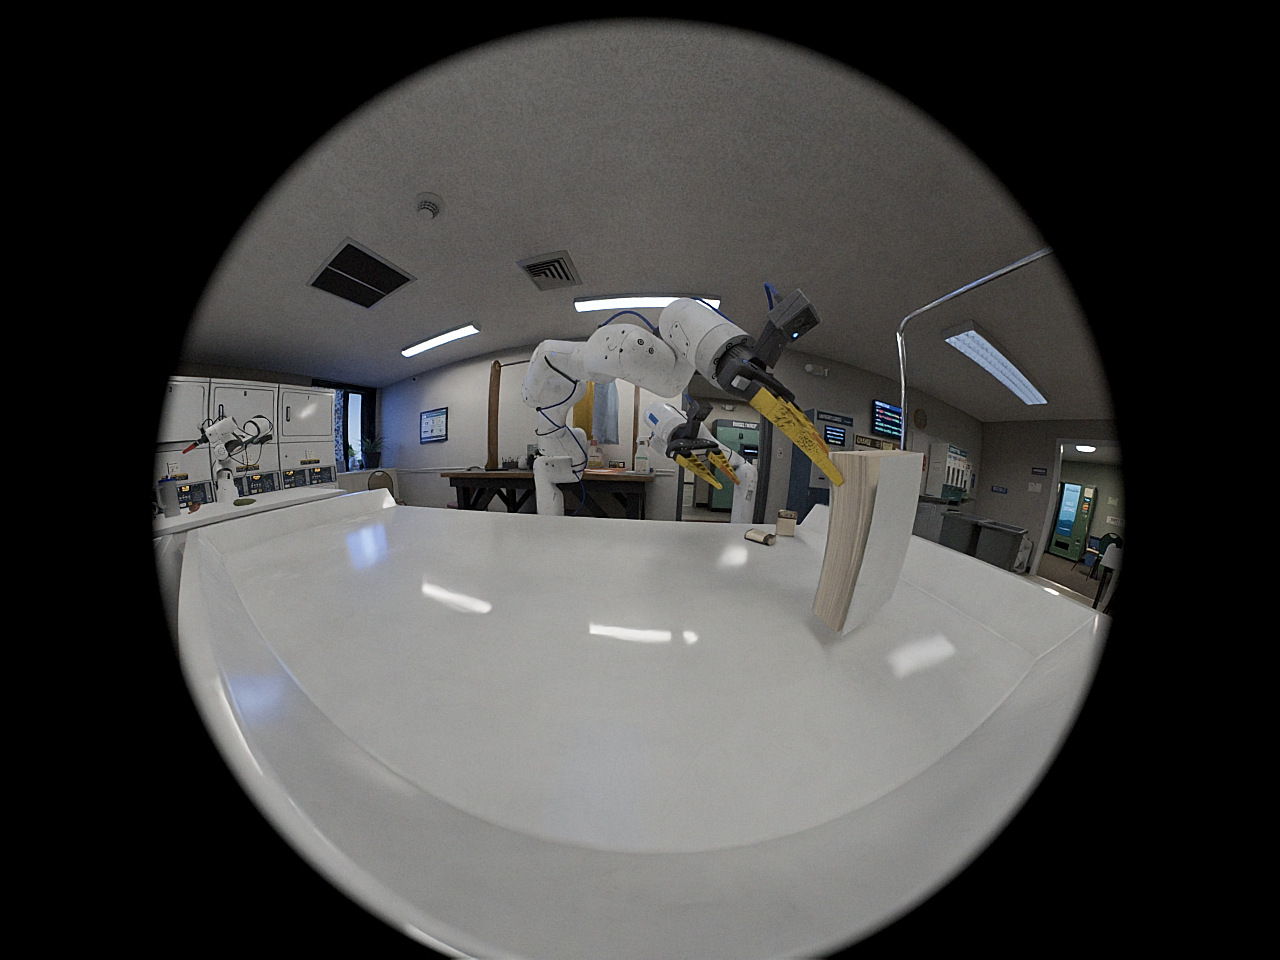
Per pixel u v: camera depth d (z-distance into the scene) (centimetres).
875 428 211.0
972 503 206.1
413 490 293.6
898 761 6.1
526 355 240.4
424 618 20.8
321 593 17.5
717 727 13.0
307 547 27.3
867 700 11.9
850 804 5.2
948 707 7.4
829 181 34.6
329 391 133.6
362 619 16.9
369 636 15.2
